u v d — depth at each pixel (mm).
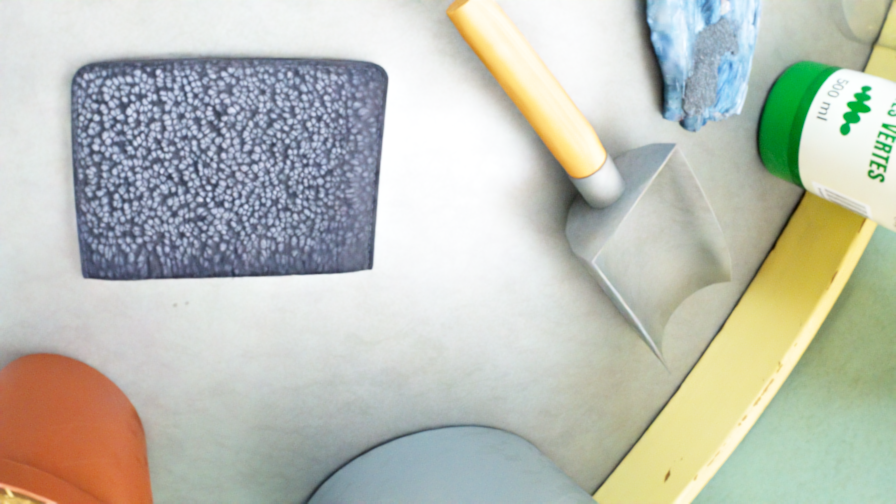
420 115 201
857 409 245
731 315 307
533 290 249
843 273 261
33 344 175
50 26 139
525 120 217
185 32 160
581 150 200
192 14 158
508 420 275
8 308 166
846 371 259
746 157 268
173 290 191
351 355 229
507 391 267
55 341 178
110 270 168
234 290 200
